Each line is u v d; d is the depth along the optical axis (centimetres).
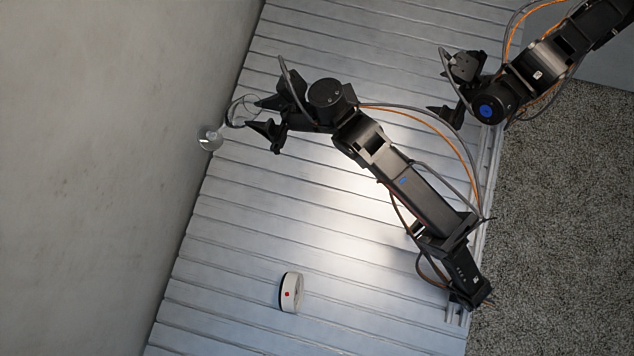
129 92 70.2
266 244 103.1
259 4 127.3
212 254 102.7
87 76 58.8
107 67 62.7
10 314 56.0
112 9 60.3
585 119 190.2
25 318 59.2
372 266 102.7
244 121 72.4
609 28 61.2
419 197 62.7
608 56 172.5
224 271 101.7
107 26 60.2
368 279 100.9
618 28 67.7
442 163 107.4
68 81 55.3
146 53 72.2
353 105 62.0
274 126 68.7
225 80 115.2
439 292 100.0
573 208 180.8
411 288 100.3
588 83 194.3
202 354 97.3
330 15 117.8
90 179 65.8
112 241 77.6
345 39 116.9
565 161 185.7
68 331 70.9
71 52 54.5
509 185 183.5
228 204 105.7
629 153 186.3
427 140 108.9
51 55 51.3
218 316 99.4
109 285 80.8
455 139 109.3
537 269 175.0
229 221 104.5
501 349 167.9
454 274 77.8
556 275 174.4
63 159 58.4
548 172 184.7
